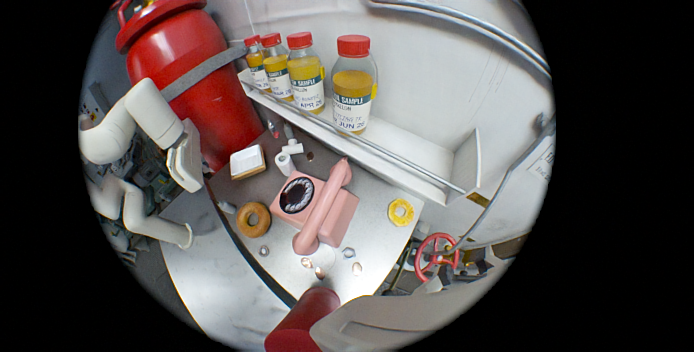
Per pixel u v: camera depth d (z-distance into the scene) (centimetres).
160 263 55.0
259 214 32.0
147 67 20.5
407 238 25.4
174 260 27.1
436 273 6.0
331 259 25.5
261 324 15.9
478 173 9.7
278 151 49.9
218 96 40.5
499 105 9.7
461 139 16.7
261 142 53.8
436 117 18.5
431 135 20.8
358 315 5.1
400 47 16.5
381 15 15.2
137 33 14.7
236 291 24.5
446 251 14.6
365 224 30.4
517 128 8.0
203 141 42.0
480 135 13.7
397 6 13.1
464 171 13.0
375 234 28.1
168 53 23.1
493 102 10.3
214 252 34.3
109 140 7.6
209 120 40.2
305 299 12.4
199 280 24.2
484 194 16.0
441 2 9.2
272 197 38.4
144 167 75.3
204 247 35.1
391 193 34.7
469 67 11.2
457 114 15.6
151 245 66.7
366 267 22.8
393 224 28.9
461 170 13.9
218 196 39.0
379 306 5.3
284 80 29.5
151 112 15.3
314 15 21.6
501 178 12.0
